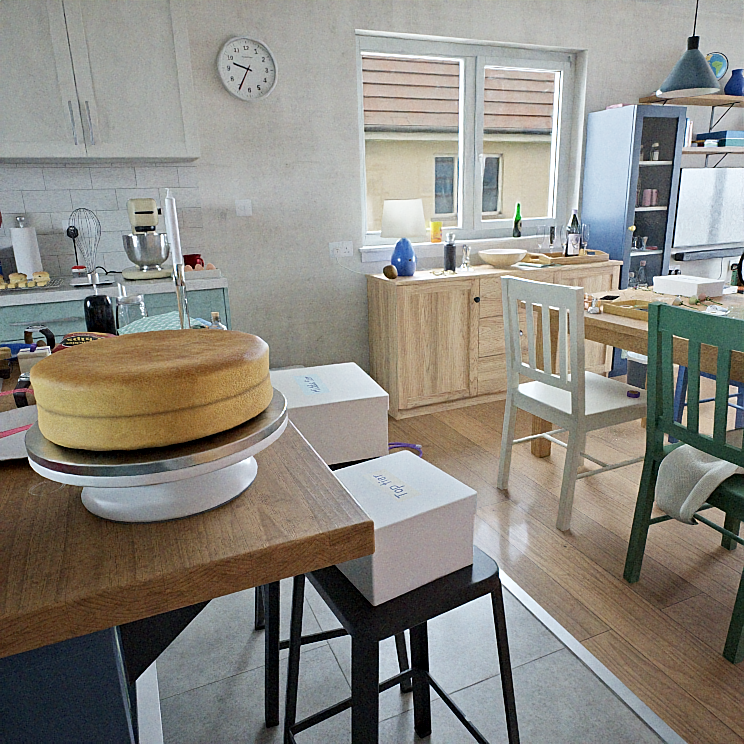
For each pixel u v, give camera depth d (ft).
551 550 6.824
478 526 7.365
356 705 2.773
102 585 1.657
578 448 6.968
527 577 6.356
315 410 4.159
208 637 5.621
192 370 1.834
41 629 1.592
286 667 5.230
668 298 8.695
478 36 11.135
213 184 9.899
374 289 11.097
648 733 4.486
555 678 5.022
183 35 8.188
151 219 8.400
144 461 1.776
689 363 5.160
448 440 9.991
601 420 7.062
